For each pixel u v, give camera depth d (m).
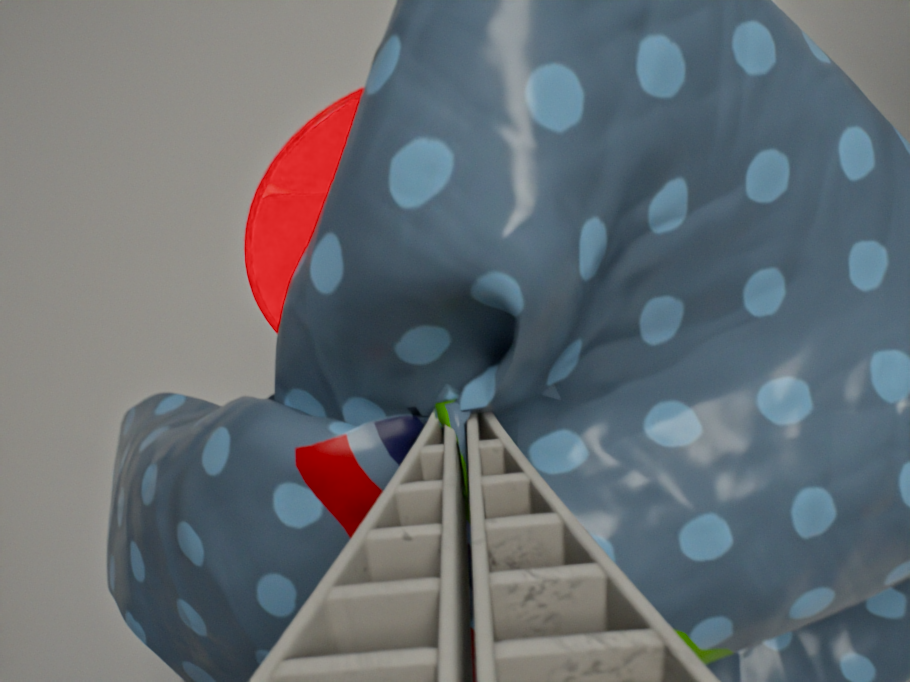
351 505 0.131
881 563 0.147
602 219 0.110
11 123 0.404
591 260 0.110
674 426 0.141
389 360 0.122
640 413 0.141
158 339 0.325
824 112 0.134
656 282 0.130
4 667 0.272
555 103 0.101
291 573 0.139
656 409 0.141
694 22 0.117
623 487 0.137
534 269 0.100
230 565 0.142
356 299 0.113
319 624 0.081
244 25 0.408
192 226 0.350
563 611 0.083
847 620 0.220
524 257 0.099
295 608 0.143
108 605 0.276
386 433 0.129
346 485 0.127
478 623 0.075
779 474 0.139
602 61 0.106
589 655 0.071
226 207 0.352
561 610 0.083
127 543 0.179
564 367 0.127
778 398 0.142
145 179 0.369
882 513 0.142
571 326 0.114
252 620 0.147
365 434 0.128
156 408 0.210
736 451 0.139
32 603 0.281
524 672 0.072
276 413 0.133
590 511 0.137
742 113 0.124
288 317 0.127
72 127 0.395
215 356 0.316
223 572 0.144
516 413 0.132
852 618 0.219
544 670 0.072
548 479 0.138
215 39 0.407
